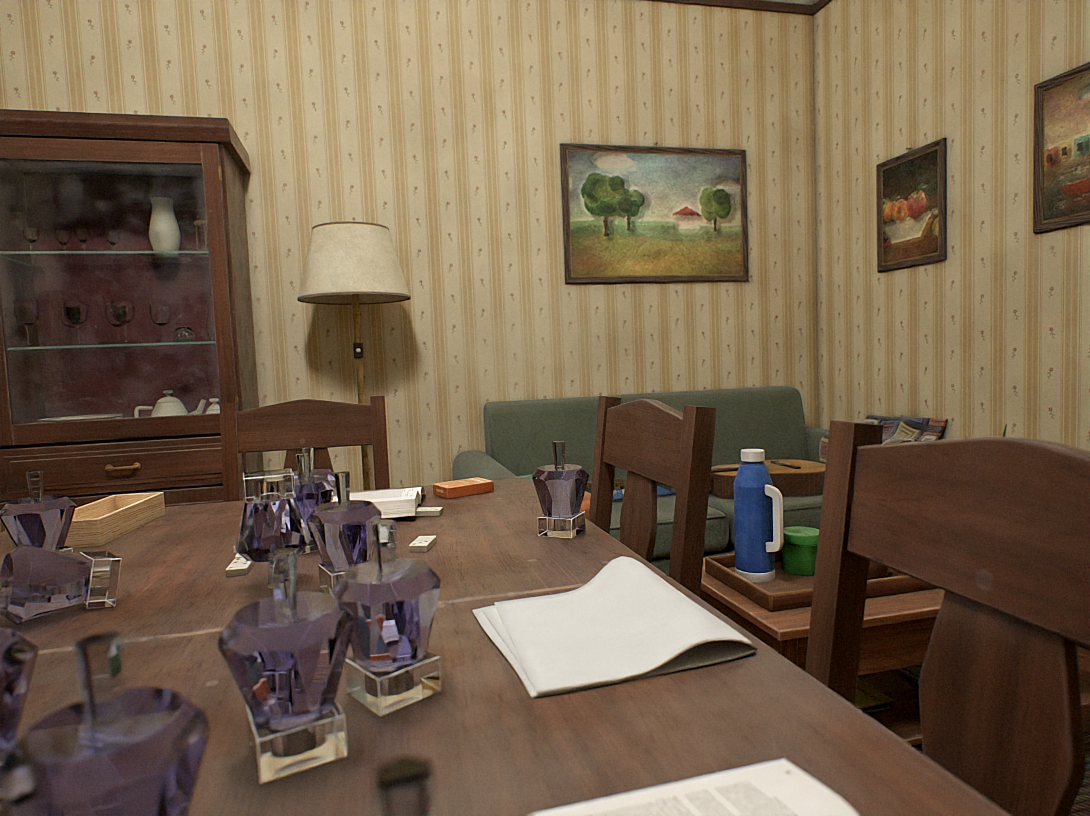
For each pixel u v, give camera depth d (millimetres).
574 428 2957
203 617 676
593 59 3089
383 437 1643
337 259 2462
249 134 2768
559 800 371
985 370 2517
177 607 708
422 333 2979
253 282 2804
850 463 607
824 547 633
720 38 3230
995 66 2406
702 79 3220
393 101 2894
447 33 2930
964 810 350
